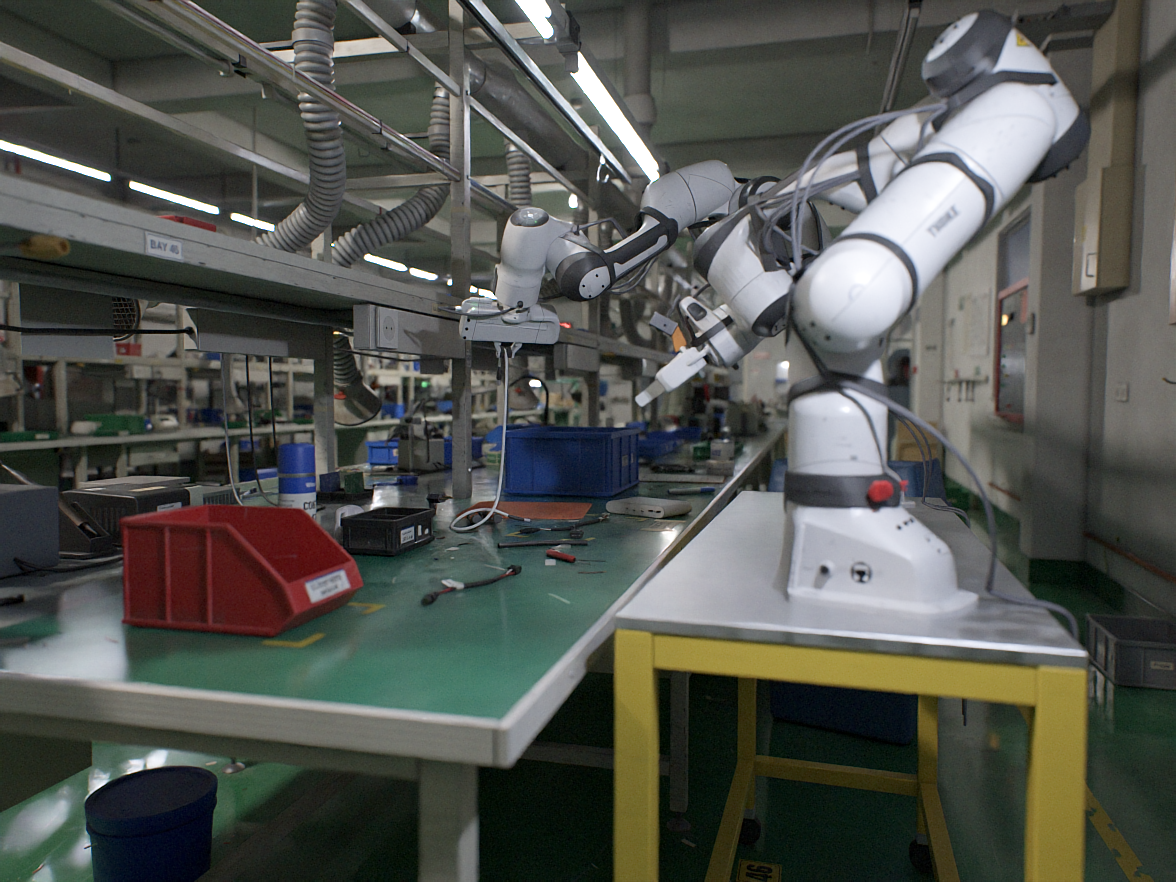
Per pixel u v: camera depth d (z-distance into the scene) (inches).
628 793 36.18
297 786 94.23
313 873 77.40
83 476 199.24
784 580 39.70
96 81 246.15
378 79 231.30
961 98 38.52
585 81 91.76
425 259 611.85
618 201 174.68
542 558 56.75
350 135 112.76
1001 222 289.53
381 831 84.61
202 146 295.01
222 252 52.19
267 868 78.25
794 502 39.70
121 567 54.00
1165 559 150.72
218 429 243.47
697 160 327.37
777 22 204.72
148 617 40.00
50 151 287.44
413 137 104.33
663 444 149.67
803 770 79.98
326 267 63.07
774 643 34.41
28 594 46.92
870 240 36.50
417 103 284.76
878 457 38.83
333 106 64.74
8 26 220.19
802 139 317.37
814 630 33.75
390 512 63.40
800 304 37.46
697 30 209.49
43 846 82.43
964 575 44.09
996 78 38.02
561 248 64.26
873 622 34.95
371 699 30.73
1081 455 193.68
